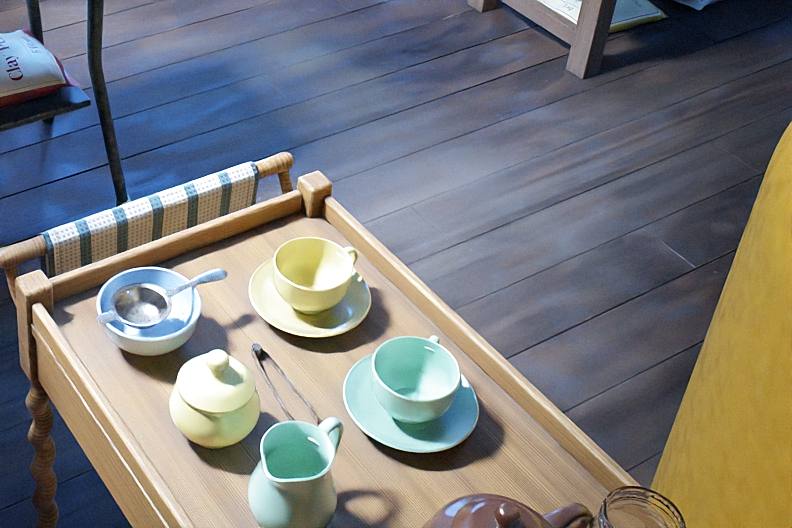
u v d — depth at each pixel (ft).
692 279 8.310
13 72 8.141
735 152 9.546
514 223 8.755
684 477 4.889
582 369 7.593
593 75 10.421
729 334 4.578
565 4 11.085
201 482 3.934
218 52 10.566
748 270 4.472
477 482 3.963
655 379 7.538
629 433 7.178
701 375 4.903
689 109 10.029
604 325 7.920
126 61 10.405
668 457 5.234
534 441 4.110
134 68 10.317
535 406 4.155
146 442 4.063
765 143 9.658
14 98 8.119
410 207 8.873
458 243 8.563
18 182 8.991
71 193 8.901
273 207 4.977
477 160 9.368
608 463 3.919
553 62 10.578
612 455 7.040
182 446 4.053
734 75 10.481
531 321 7.931
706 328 7.922
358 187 9.051
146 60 10.427
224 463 3.999
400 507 3.875
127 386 4.264
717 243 8.629
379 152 9.421
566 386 7.472
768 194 4.432
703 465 4.685
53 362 4.384
